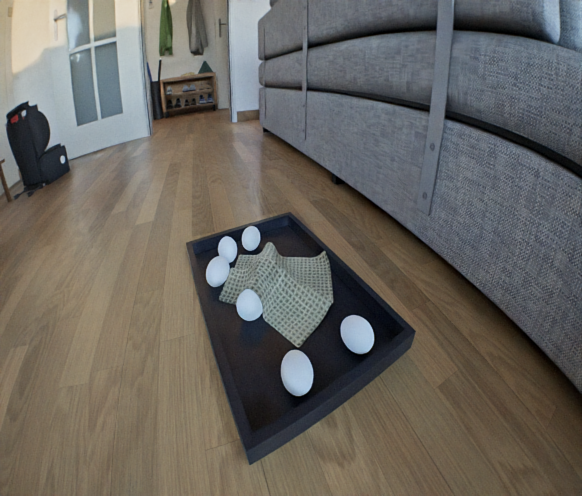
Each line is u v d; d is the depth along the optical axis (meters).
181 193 0.920
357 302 0.472
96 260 0.571
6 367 0.279
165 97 3.328
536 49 0.241
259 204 0.830
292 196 0.884
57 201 0.948
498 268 0.380
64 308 0.427
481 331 0.406
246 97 2.402
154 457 0.254
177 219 0.749
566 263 0.251
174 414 0.302
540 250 0.296
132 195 0.929
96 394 0.301
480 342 0.387
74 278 0.508
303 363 0.318
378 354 0.348
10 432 0.200
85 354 0.351
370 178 0.727
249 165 1.187
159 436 0.275
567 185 0.237
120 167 1.308
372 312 0.451
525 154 0.302
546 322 0.290
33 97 1.473
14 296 0.428
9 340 0.326
